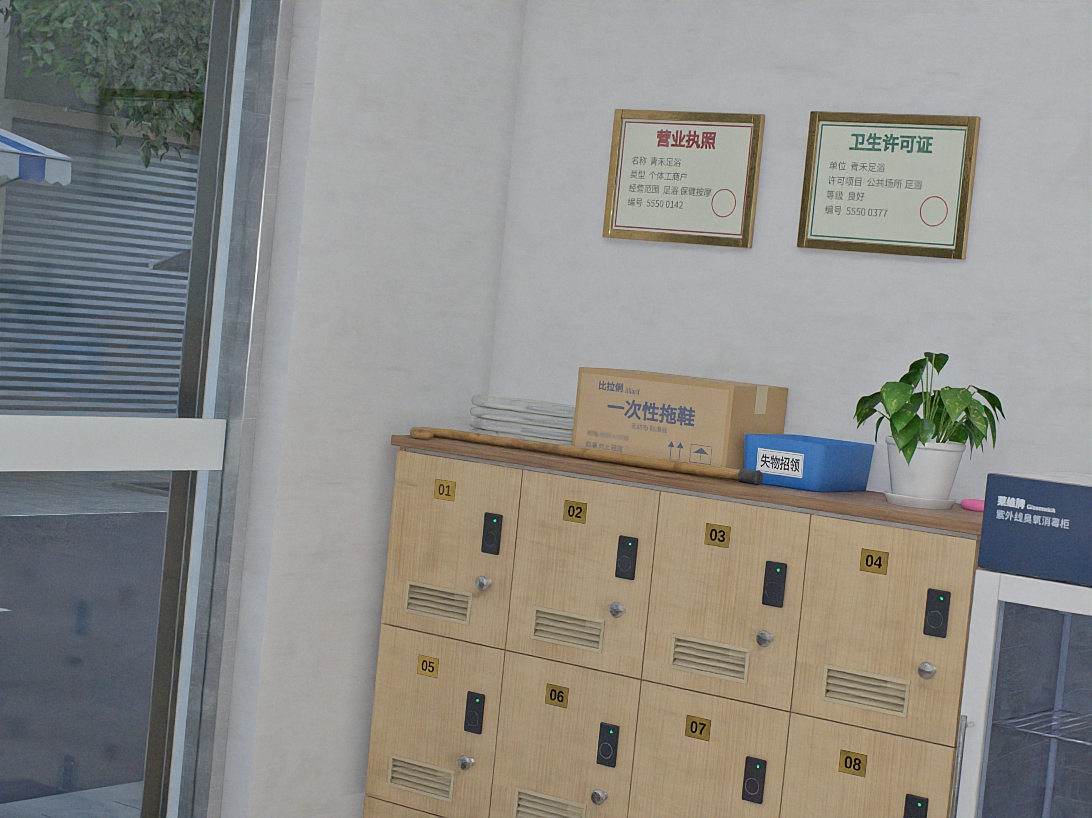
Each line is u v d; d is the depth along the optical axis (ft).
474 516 15.980
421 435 16.212
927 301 15.248
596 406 15.810
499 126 17.238
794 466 14.901
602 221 16.876
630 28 16.756
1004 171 14.928
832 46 15.725
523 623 15.701
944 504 14.388
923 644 13.852
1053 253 14.709
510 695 15.758
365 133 15.975
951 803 13.392
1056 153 14.710
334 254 15.845
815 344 15.762
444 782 16.105
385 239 16.281
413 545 16.312
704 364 16.310
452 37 16.656
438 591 16.199
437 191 16.708
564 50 17.118
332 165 15.726
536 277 17.237
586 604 15.382
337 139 15.739
